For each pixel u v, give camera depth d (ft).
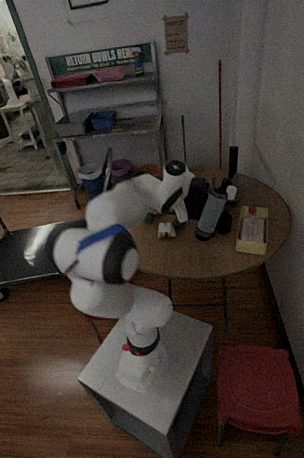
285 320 5.200
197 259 3.933
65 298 6.889
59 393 5.089
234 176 4.625
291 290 4.804
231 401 3.314
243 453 4.071
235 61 6.405
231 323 5.774
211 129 9.358
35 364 5.599
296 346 4.668
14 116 22.417
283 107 4.746
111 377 3.331
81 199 10.737
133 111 9.184
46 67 8.522
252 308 5.991
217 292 6.450
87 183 9.740
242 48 5.786
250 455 4.042
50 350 5.807
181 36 7.718
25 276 6.338
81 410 4.814
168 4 7.290
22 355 5.795
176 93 8.709
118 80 7.838
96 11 7.515
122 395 3.153
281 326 5.391
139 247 4.297
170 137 9.661
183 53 7.986
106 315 2.154
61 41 8.040
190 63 8.136
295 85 4.171
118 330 3.833
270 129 5.574
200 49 7.886
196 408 4.227
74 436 4.518
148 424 2.904
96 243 1.833
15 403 5.046
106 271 1.768
